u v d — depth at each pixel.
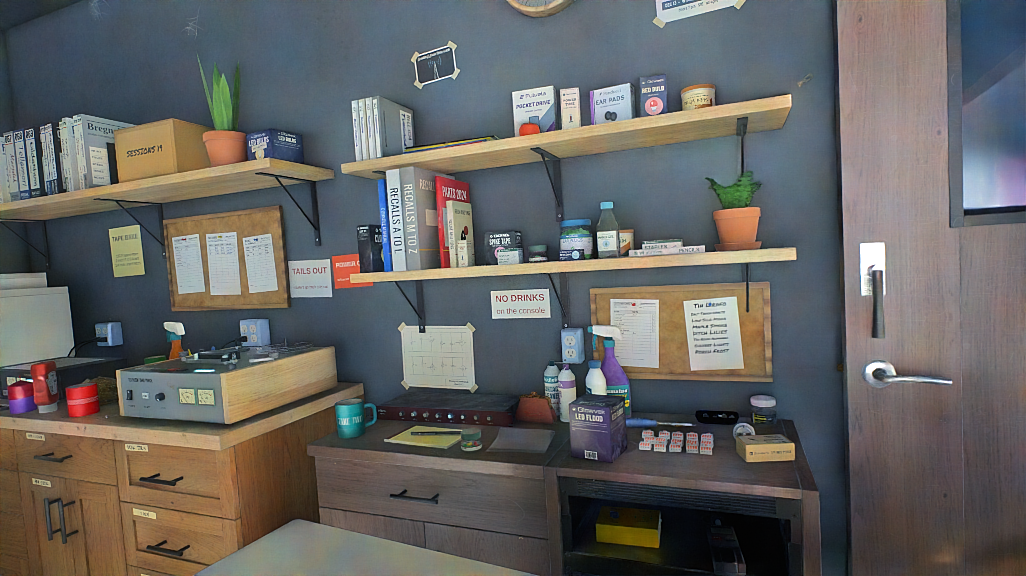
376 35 1.861
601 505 1.443
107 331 2.437
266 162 1.696
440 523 1.380
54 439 1.733
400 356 1.923
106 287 2.503
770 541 1.216
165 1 2.224
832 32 1.363
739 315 1.483
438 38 1.774
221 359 1.625
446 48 1.765
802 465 1.143
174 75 2.237
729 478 1.100
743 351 1.487
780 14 1.403
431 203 1.617
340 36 1.916
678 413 1.576
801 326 1.439
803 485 1.048
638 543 1.224
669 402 1.584
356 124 1.660
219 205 2.197
